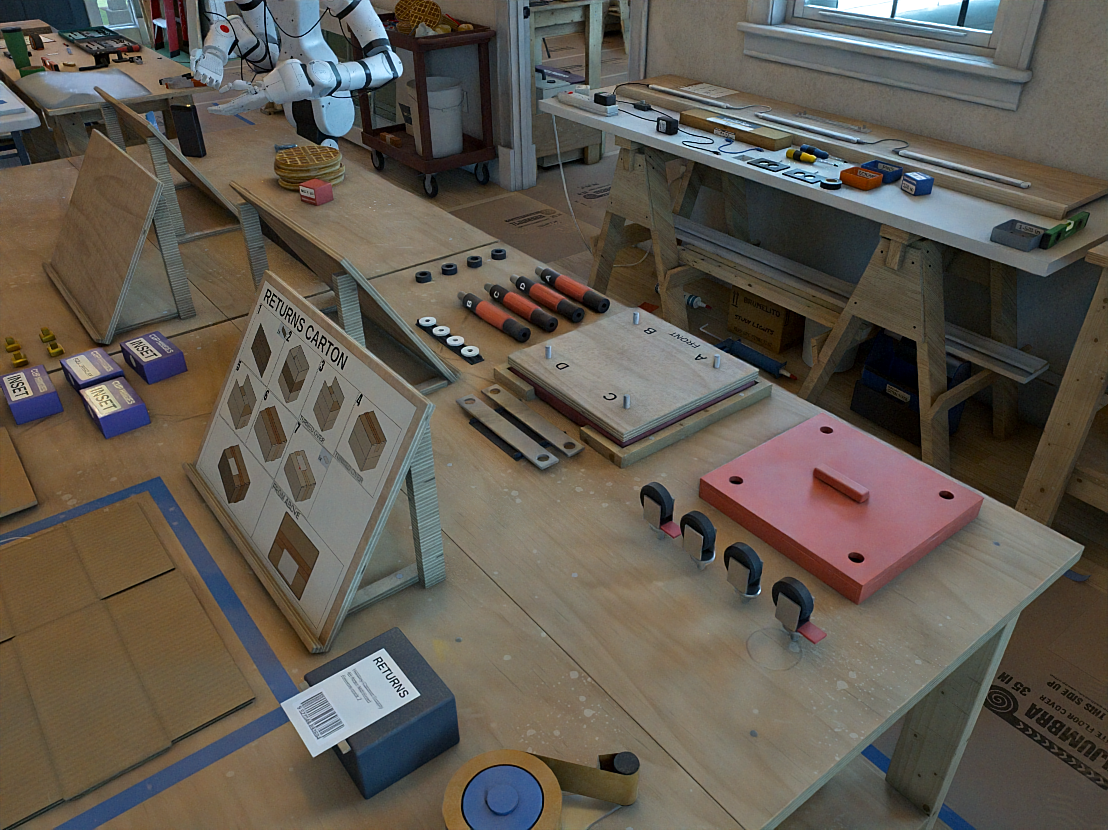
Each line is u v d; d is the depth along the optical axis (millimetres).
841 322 2683
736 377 1416
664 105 3281
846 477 1189
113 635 1017
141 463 1313
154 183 1560
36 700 941
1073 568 2332
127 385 1426
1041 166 2550
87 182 1817
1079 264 2621
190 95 4000
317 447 1062
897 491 1188
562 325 1677
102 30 4823
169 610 1050
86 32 4782
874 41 2916
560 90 4979
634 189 3210
